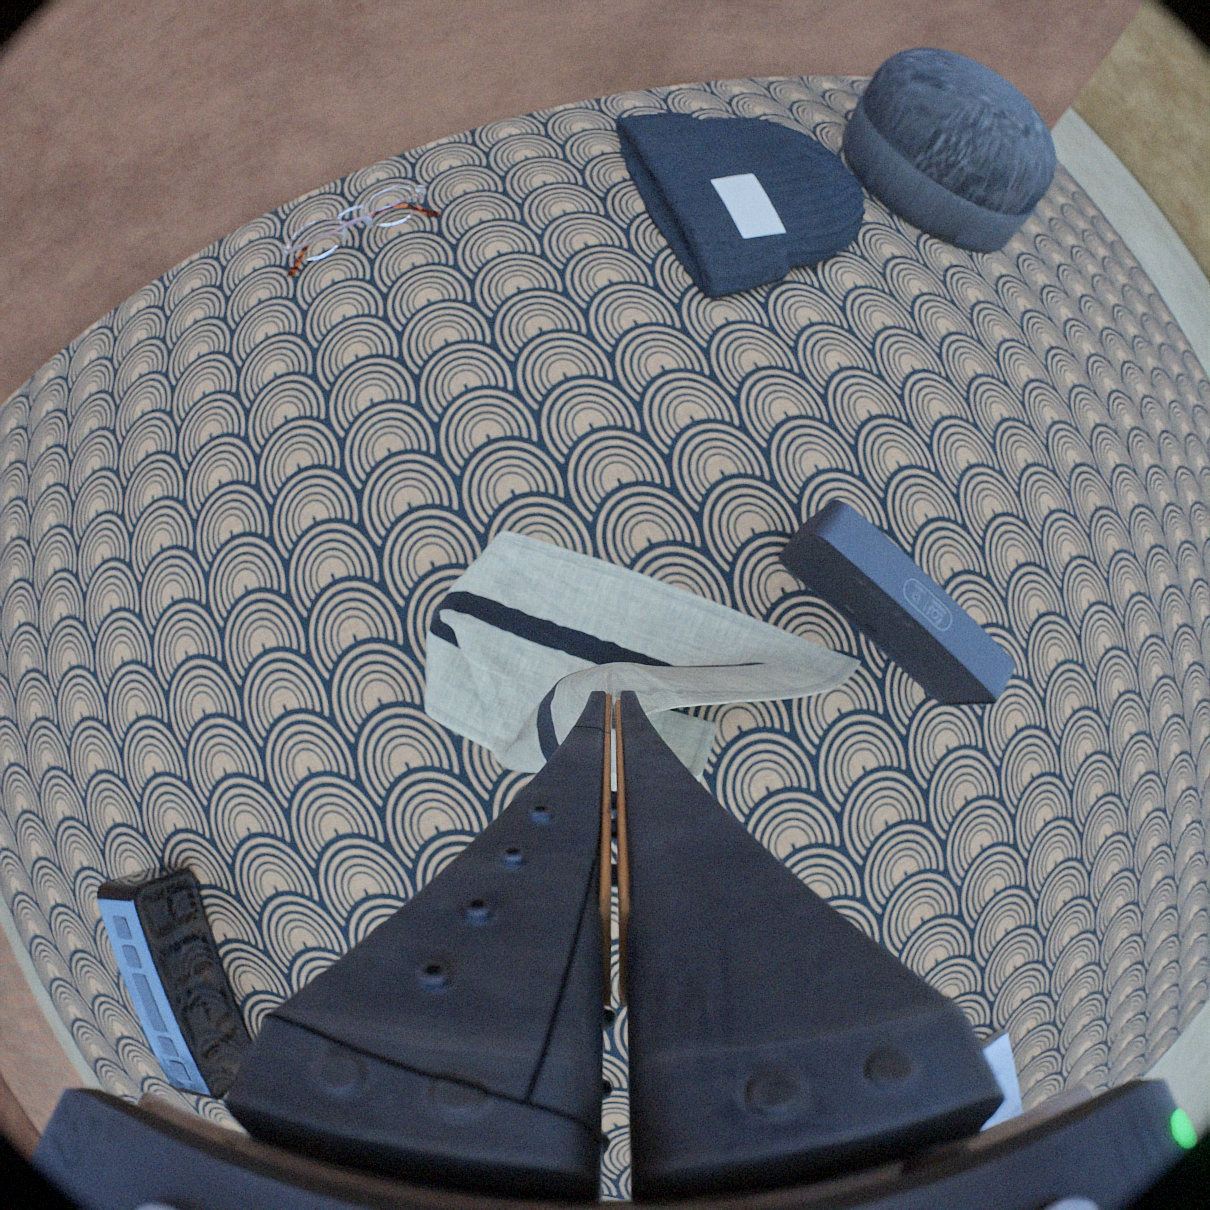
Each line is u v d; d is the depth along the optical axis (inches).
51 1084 32.32
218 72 13.35
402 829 13.97
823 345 16.92
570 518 15.56
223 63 13.08
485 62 19.31
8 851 12.57
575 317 16.68
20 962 36.33
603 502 15.68
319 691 14.48
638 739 4.47
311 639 14.71
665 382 16.39
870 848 14.31
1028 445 16.78
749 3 19.02
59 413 15.61
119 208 16.29
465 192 17.56
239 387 15.93
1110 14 15.70
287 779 14.02
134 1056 11.57
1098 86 61.03
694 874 2.73
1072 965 13.56
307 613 14.83
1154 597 16.11
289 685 14.47
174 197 17.86
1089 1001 13.23
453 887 2.61
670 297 16.96
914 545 15.88
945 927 13.90
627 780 3.87
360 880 13.64
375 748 14.30
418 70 18.35
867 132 16.59
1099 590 15.99
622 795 3.67
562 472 15.78
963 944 13.79
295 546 15.13
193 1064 9.33
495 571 14.84
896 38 22.09
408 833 13.96
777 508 15.86
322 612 14.85
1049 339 17.80
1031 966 13.60
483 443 15.84
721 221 15.97
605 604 15.16
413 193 15.97
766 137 16.64
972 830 14.46
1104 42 19.18
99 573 14.68
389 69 17.63
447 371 16.20
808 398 16.53
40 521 14.86
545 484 15.70
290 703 14.38
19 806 12.98
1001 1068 12.33
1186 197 58.66
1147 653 15.70
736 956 2.11
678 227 17.05
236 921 13.13
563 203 17.56
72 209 14.43
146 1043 11.79
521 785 14.32
